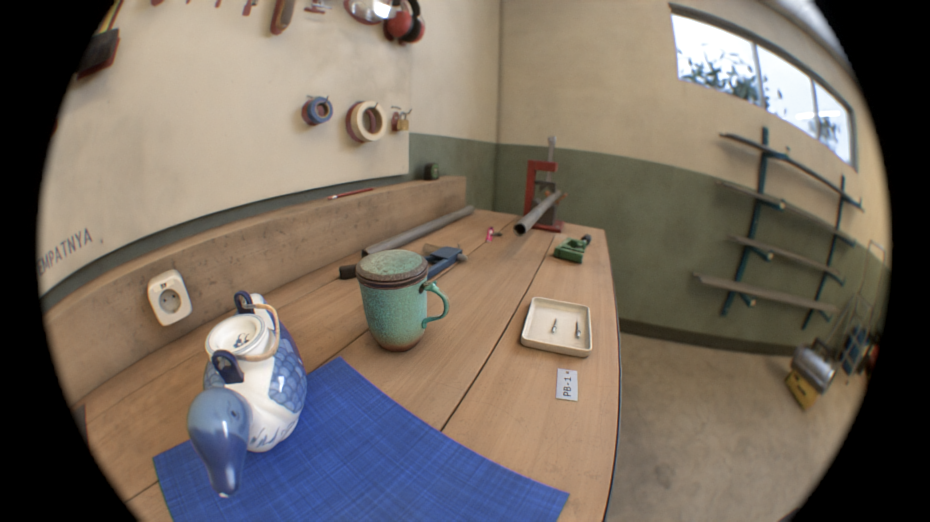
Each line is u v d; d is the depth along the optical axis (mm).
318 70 471
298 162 506
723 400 850
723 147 975
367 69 600
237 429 91
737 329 1162
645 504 503
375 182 778
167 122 208
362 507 127
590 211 1513
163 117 197
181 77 198
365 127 662
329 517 109
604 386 260
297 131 480
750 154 877
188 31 158
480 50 1190
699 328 1329
